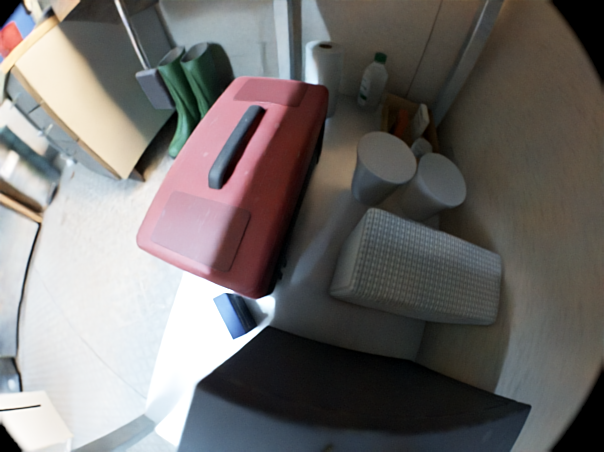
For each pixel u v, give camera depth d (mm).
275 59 568
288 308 377
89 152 439
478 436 50
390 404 110
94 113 399
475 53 240
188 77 534
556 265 104
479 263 209
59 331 508
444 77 399
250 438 73
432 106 473
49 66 169
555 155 110
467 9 175
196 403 81
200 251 235
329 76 401
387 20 326
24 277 600
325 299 380
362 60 479
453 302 196
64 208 746
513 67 159
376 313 363
